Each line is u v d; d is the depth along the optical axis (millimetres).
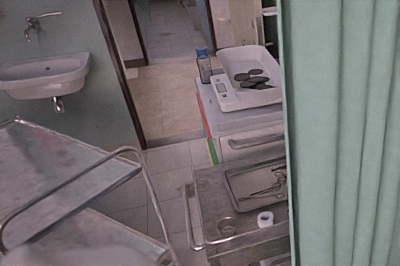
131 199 2547
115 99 2760
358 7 652
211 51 4969
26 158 1652
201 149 3042
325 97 714
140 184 2679
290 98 845
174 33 5644
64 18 2390
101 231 1977
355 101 751
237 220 1206
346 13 665
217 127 1527
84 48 2517
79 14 2408
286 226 1181
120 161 1625
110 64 2626
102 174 1550
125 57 4433
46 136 1804
